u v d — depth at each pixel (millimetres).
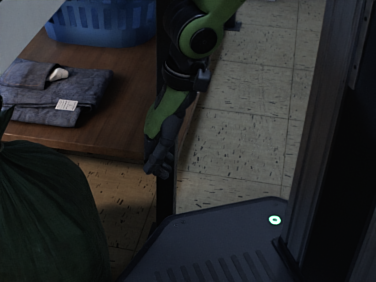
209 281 904
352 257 719
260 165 1496
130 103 1346
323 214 778
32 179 872
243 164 1503
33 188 864
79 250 905
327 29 674
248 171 1481
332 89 693
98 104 1316
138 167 1519
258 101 1719
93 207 1011
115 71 1461
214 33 719
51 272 895
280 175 1461
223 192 1427
